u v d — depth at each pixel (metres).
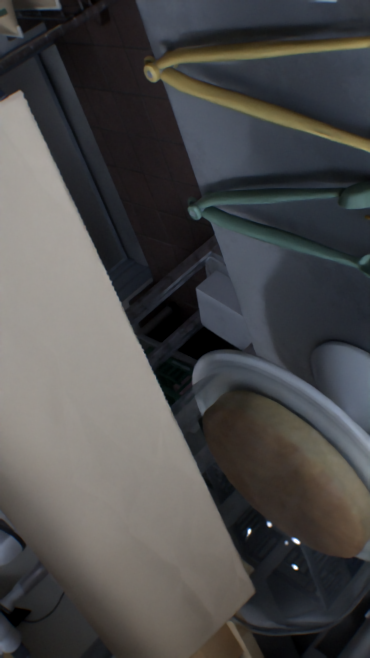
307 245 0.669
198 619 0.487
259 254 0.770
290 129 0.618
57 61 2.584
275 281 0.782
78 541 0.405
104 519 0.402
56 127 2.767
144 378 0.383
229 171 0.715
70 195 0.319
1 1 1.880
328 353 0.773
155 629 0.469
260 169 0.679
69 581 0.435
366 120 0.554
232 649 2.113
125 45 2.263
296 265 0.736
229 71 0.625
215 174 0.734
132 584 0.438
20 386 0.338
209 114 0.680
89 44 2.395
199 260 2.375
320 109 0.580
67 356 0.347
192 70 0.658
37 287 0.324
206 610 0.489
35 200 0.309
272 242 0.693
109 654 0.805
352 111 0.558
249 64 0.603
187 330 2.543
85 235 0.331
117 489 0.398
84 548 0.409
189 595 0.472
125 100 2.452
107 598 0.441
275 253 0.749
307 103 0.585
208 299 2.371
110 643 0.488
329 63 0.544
